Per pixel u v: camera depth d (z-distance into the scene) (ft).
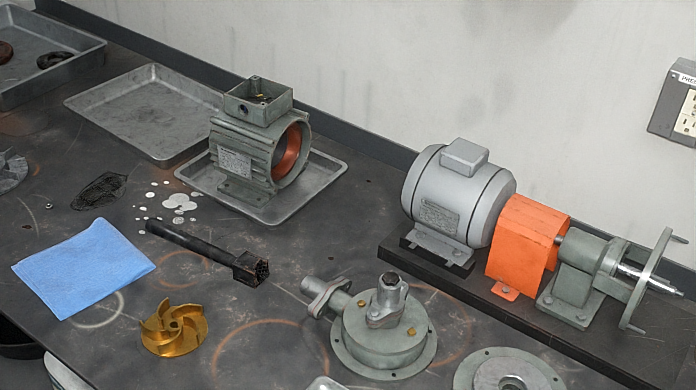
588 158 3.786
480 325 3.534
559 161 3.907
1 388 5.668
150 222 3.924
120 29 5.708
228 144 4.069
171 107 5.055
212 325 3.453
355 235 4.043
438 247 3.711
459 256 3.662
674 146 3.458
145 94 5.187
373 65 4.381
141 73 5.270
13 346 5.602
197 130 4.828
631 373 3.208
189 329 3.410
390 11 4.097
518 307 3.512
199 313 3.472
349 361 3.283
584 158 3.801
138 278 3.686
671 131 3.249
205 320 3.461
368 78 4.460
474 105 4.068
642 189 3.681
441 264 3.702
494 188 3.425
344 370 3.271
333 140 4.822
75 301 3.506
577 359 3.363
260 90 4.183
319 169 4.526
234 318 3.496
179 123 4.889
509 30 3.693
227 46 5.135
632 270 3.256
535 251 3.401
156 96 5.171
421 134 4.424
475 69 3.942
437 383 3.236
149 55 5.641
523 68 3.755
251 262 3.655
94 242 3.857
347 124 4.660
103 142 4.683
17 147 4.592
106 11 5.851
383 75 4.372
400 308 3.215
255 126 4.011
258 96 4.107
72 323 3.419
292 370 3.257
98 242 3.856
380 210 4.238
